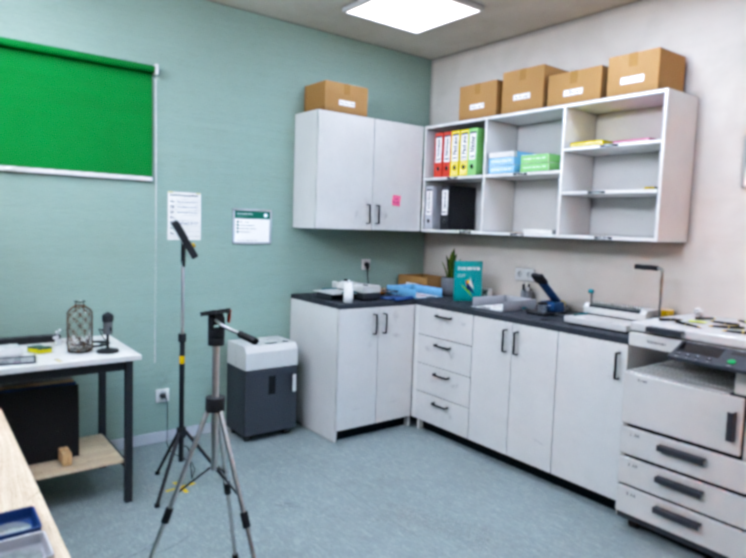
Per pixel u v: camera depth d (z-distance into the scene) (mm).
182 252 3230
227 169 3917
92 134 3397
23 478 1166
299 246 4294
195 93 3749
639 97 3222
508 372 3541
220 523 2814
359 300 4039
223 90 3857
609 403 3033
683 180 3239
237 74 3905
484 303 3995
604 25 3689
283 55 4092
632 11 3547
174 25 3638
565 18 3835
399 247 4861
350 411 3919
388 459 3647
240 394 3826
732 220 3142
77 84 3334
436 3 3571
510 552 2651
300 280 4323
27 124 3203
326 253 4439
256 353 3793
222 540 2667
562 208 3599
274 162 4118
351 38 4394
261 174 4067
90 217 3444
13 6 3138
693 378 2743
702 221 3259
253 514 2910
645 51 3179
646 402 2768
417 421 4223
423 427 4235
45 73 3238
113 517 2839
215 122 3842
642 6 3498
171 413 3829
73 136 3340
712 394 2540
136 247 3612
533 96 3750
